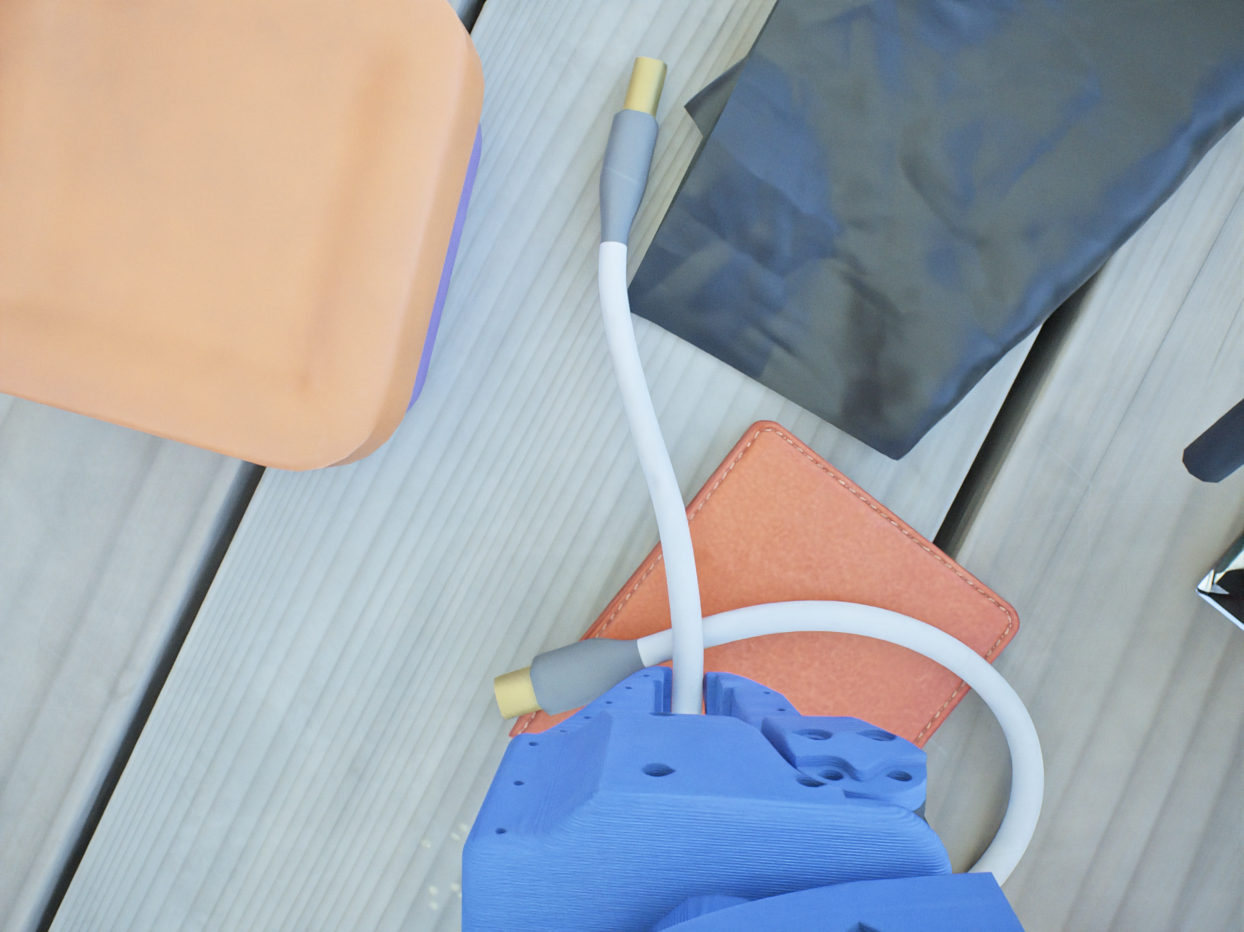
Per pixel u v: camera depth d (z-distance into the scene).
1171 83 0.202
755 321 0.227
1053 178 0.208
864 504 0.218
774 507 0.220
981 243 0.210
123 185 0.199
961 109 0.210
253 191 0.196
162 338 0.198
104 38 0.200
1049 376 0.226
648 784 0.116
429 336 0.230
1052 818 0.225
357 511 0.244
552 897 0.114
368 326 0.190
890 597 0.217
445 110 0.189
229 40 0.197
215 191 0.197
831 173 0.219
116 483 0.251
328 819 0.244
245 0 0.193
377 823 0.243
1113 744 0.223
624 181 0.224
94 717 0.251
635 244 0.236
